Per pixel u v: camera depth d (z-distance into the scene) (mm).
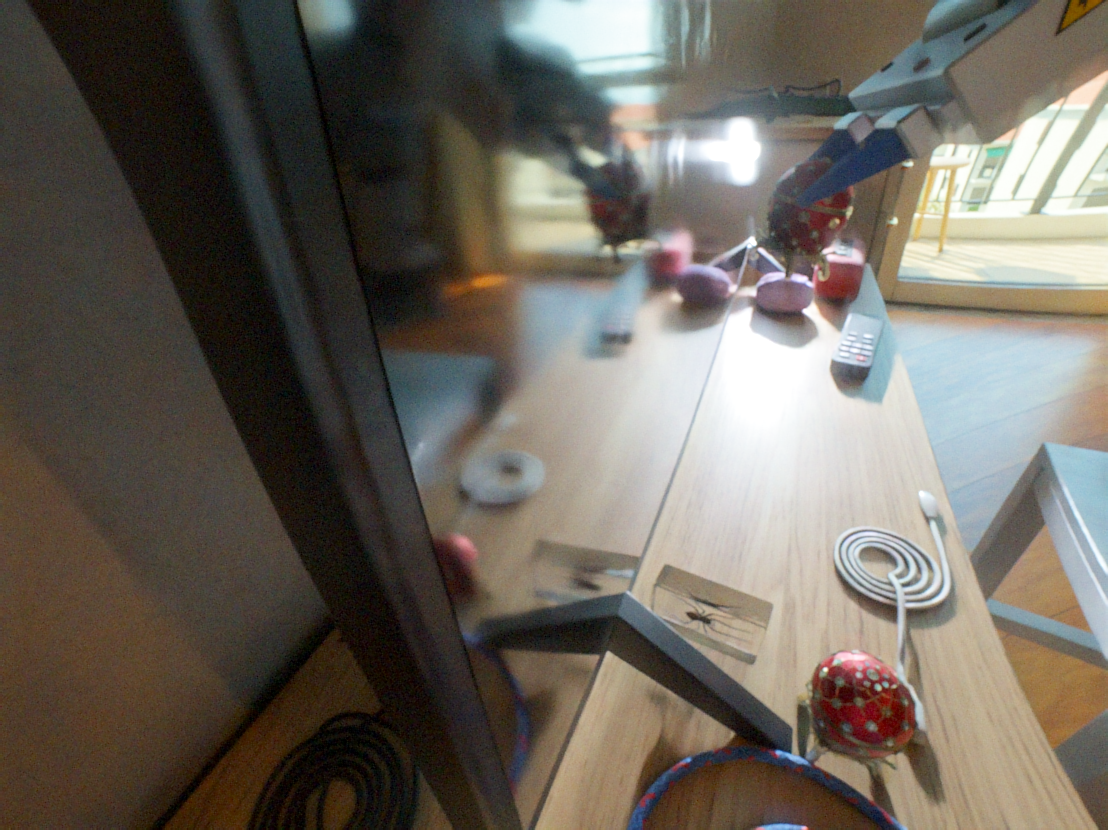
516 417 102
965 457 1148
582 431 142
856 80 1602
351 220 55
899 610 299
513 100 81
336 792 250
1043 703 698
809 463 442
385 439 67
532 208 94
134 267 214
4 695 199
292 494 73
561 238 108
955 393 1382
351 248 56
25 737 208
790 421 499
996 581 652
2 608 192
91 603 219
